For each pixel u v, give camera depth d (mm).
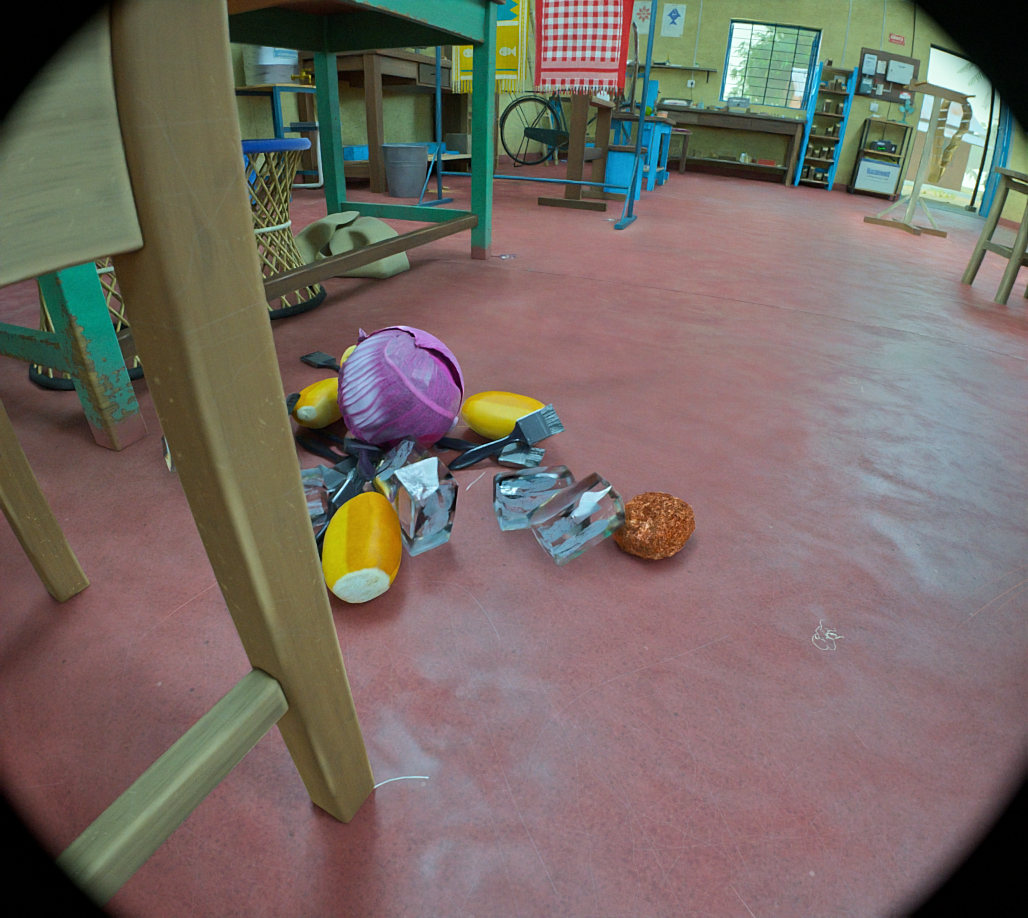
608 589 521
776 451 758
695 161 7224
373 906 289
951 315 1513
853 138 6342
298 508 211
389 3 984
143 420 718
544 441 757
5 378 887
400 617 482
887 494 675
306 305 1204
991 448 798
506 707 410
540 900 297
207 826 318
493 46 1409
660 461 724
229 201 147
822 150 6374
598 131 3210
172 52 116
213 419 165
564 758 377
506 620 484
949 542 593
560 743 387
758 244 2272
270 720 242
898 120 6018
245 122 2881
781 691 426
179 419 170
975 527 618
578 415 828
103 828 175
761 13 5996
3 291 1415
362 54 2873
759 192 4931
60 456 676
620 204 3205
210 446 169
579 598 509
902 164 6027
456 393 671
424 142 4415
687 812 344
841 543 589
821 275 1819
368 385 622
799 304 1454
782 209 3709
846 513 638
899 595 520
